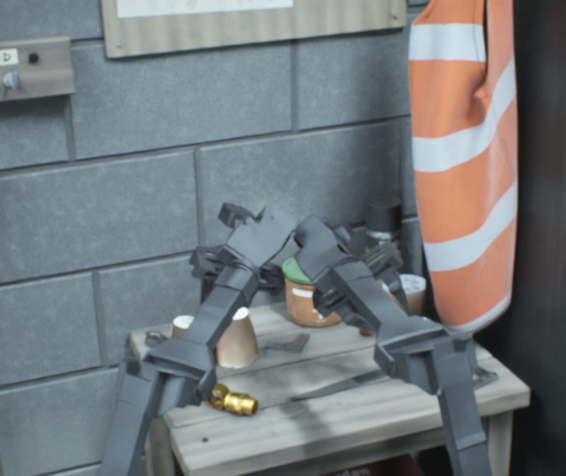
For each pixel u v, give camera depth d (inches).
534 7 60.77
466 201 62.44
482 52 59.33
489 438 66.97
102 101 67.34
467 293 65.47
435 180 62.10
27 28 64.06
